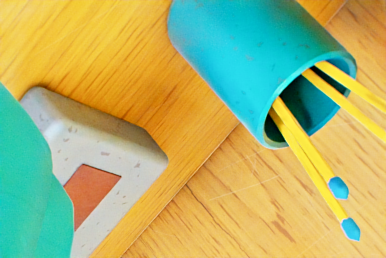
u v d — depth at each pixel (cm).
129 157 39.0
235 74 35.6
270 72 34.7
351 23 44.3
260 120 35.2
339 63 36.7
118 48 37.9
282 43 34.9
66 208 5.8
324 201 43.7
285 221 44.6
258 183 45.6
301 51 34.6
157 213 47.5
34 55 35.7
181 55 40.2
